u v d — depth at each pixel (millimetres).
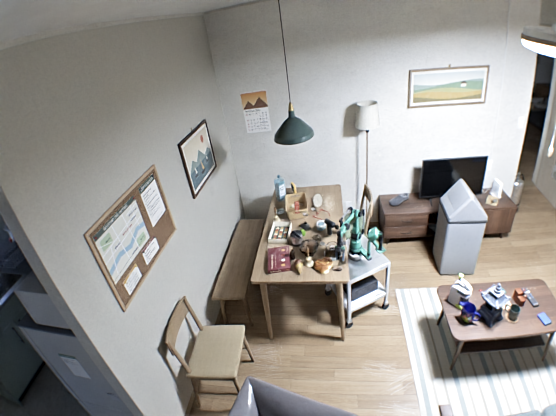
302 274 2327
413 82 2936
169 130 2246
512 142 3050
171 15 2289
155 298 1964
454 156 3242
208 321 2758
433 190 3240
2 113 992
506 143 3068
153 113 2042
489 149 3134
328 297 3020
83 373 1711
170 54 2288
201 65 2868
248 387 1658
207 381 2480
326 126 3312
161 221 2071
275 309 3004
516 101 2845
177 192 2325
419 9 2629
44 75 1184
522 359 2100
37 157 1155
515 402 1860
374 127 2971
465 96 2908
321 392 2263
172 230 2208
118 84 1685
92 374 1692
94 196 1481
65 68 1300
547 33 1147
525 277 2732
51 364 1760
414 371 2251
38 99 1158
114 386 1599
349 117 3226
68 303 1275
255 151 3584
